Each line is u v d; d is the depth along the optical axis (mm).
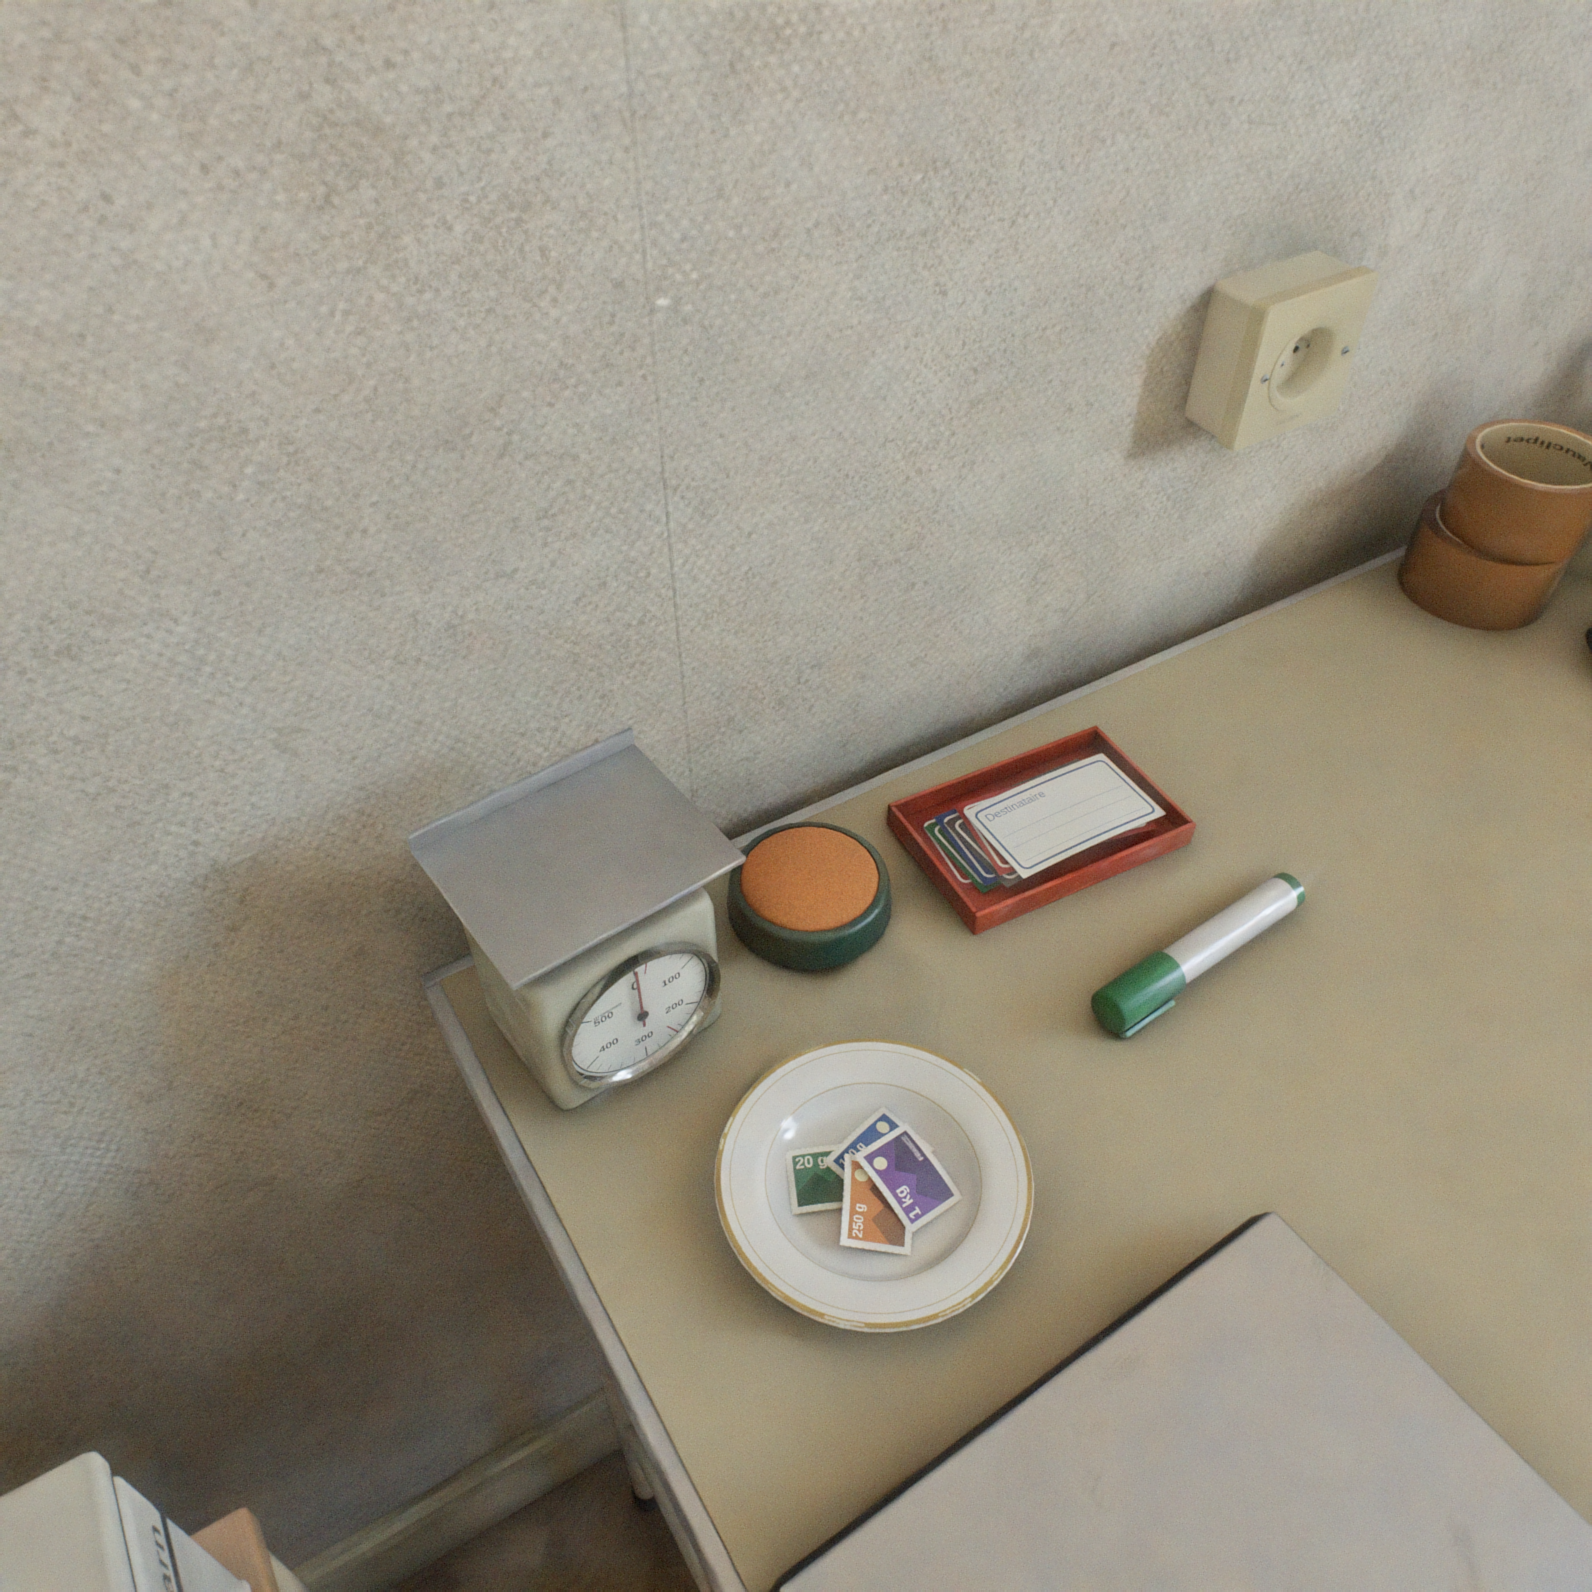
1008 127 548
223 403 449
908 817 715
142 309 418
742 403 564
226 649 507
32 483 433
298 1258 781
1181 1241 544
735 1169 552
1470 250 772
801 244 530
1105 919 667
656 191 484
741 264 522
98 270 405
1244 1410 464
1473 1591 424
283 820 573
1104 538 758
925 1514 441
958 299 591
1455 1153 572
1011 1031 619
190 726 520
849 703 729
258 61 393
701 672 653
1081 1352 486
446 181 442
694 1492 478
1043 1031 619
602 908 517
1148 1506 442
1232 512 810
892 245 554
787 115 492
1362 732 765
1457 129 698
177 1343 770
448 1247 861
